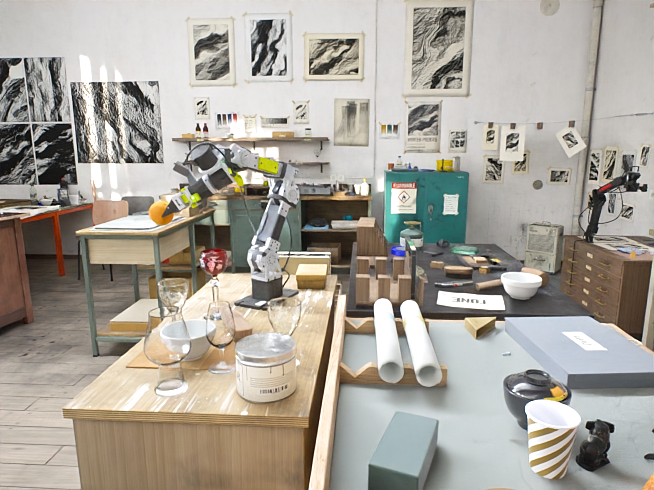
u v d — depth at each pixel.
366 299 1.511
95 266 5.724
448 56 5.327
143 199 5.840
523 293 1.546
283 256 2.401
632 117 4.506
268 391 0.926
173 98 5.632
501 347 1.194
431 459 0.750
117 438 0.936
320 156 5.648
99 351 3.308
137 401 0.943
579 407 0.916
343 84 5.467
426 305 1.517
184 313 1.449
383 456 0.698
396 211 5.195
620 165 4.702
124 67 5.600
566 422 0.742
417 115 5.476
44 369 3.038
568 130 4.684
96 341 3.196
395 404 0.929
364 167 5.637
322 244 5.579
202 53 5.505
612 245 3.808
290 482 0.929
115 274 5.355
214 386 1.002
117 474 0.952
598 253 3.661
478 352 1.165
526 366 1.089
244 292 1.661
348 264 5.359
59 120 5.771
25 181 5.955
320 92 5.503
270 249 1.524
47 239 6.095
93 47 5.579
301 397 0.956
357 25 5.332
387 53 5.368
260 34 5.420
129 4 5.456
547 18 5.184
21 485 1.986
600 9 5.039
